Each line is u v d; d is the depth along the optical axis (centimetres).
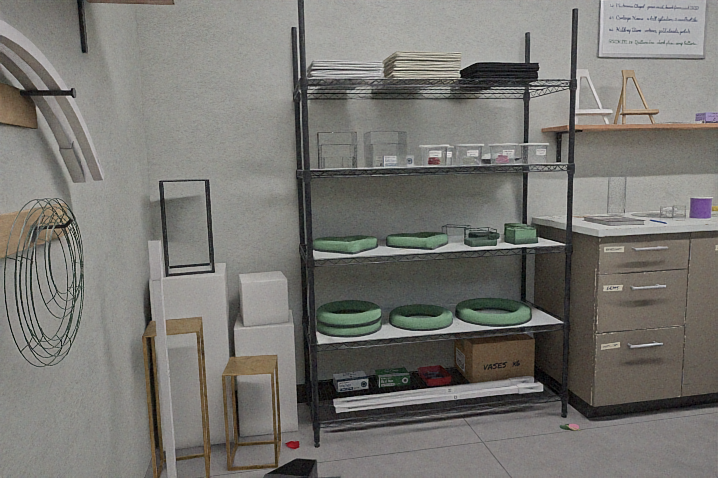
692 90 291.1
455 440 231.6
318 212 261.3
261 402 238.1
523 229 242.1
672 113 290.6
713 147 298.0
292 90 251.7
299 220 256.7
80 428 142.7
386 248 239.1
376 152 262.9
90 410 151.2
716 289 244.0
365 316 230.8
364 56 255.9
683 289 240.7
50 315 126.5
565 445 225.4
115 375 177.3
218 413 231.3
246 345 233.7
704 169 298.7
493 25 265.8
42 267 123.3
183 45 240.3
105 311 169.7
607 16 274.9
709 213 254.1
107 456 164.6
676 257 237.9
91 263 158.3
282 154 254.5
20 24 117.9
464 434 236.5
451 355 284.2
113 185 186.0
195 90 243.7
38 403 117.7
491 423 245.8
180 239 250.7
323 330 234.1
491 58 267.7
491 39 266.5
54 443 125.3
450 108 267.0
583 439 229.9
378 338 227.2
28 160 118.6
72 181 145.7
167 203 247.6
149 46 237.8
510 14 266.7
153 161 244.2
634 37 279.2
